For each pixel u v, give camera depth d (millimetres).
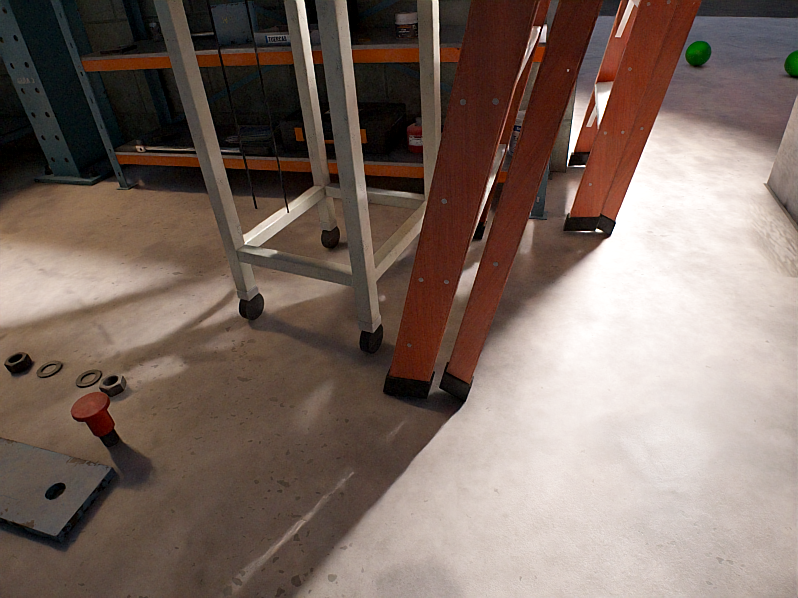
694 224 1510
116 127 2330
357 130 849
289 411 996
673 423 907
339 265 1044
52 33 2026
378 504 816
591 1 577
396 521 789
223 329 1230
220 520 808
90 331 1258
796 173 1505
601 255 1397
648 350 1071
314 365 1102
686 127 2258
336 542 767
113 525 809
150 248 1609
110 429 927
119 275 1481
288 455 908
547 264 1377
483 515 788
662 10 1136
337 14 729
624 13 1530
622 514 771
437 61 1092
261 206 1819
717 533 732
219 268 1474
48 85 2046
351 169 868
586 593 679
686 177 1799
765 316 1135
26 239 1736
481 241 1504
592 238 1477
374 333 1095
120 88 2263
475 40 626
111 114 2295
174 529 798
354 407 994
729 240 1421
